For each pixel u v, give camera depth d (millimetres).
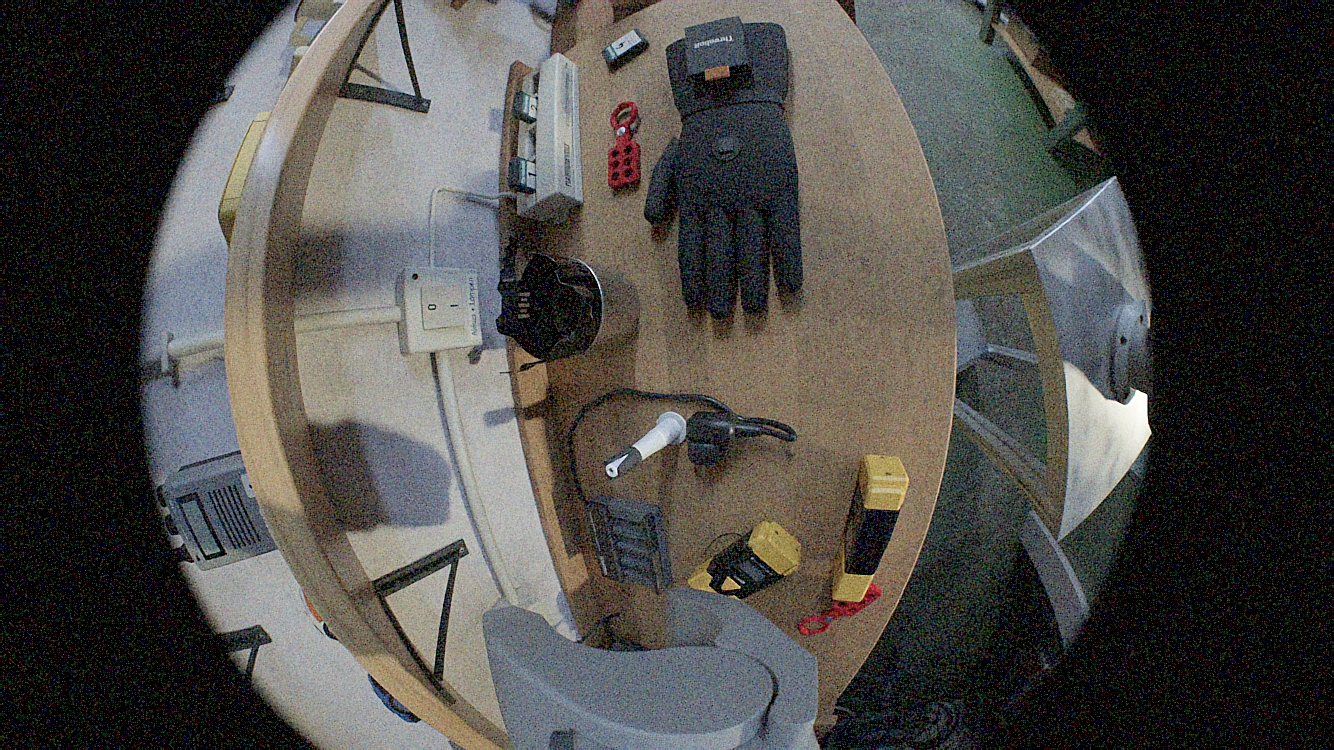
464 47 237
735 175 209
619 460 233
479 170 315
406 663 77
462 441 282
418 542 240
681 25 225
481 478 324
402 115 204
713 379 287
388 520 216
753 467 278
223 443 71
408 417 254
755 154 196
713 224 233
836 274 217
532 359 381
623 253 317
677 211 279
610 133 301
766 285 249
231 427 82
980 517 664
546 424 397
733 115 199
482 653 262
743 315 264
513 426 372
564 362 384
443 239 286
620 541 354
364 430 211
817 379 238
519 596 323
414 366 263
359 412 208
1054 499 99
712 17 204
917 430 195
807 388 244
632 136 288
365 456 208
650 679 54
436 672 111
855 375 221
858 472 226
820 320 230
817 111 191
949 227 666
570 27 345
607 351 346
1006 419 611
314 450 155
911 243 178
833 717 334
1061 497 85
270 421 51
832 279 220
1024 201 420
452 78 242
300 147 56
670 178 252
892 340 200
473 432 322
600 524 345
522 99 277
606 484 380
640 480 350
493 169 333
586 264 265
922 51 443
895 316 196
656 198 261
